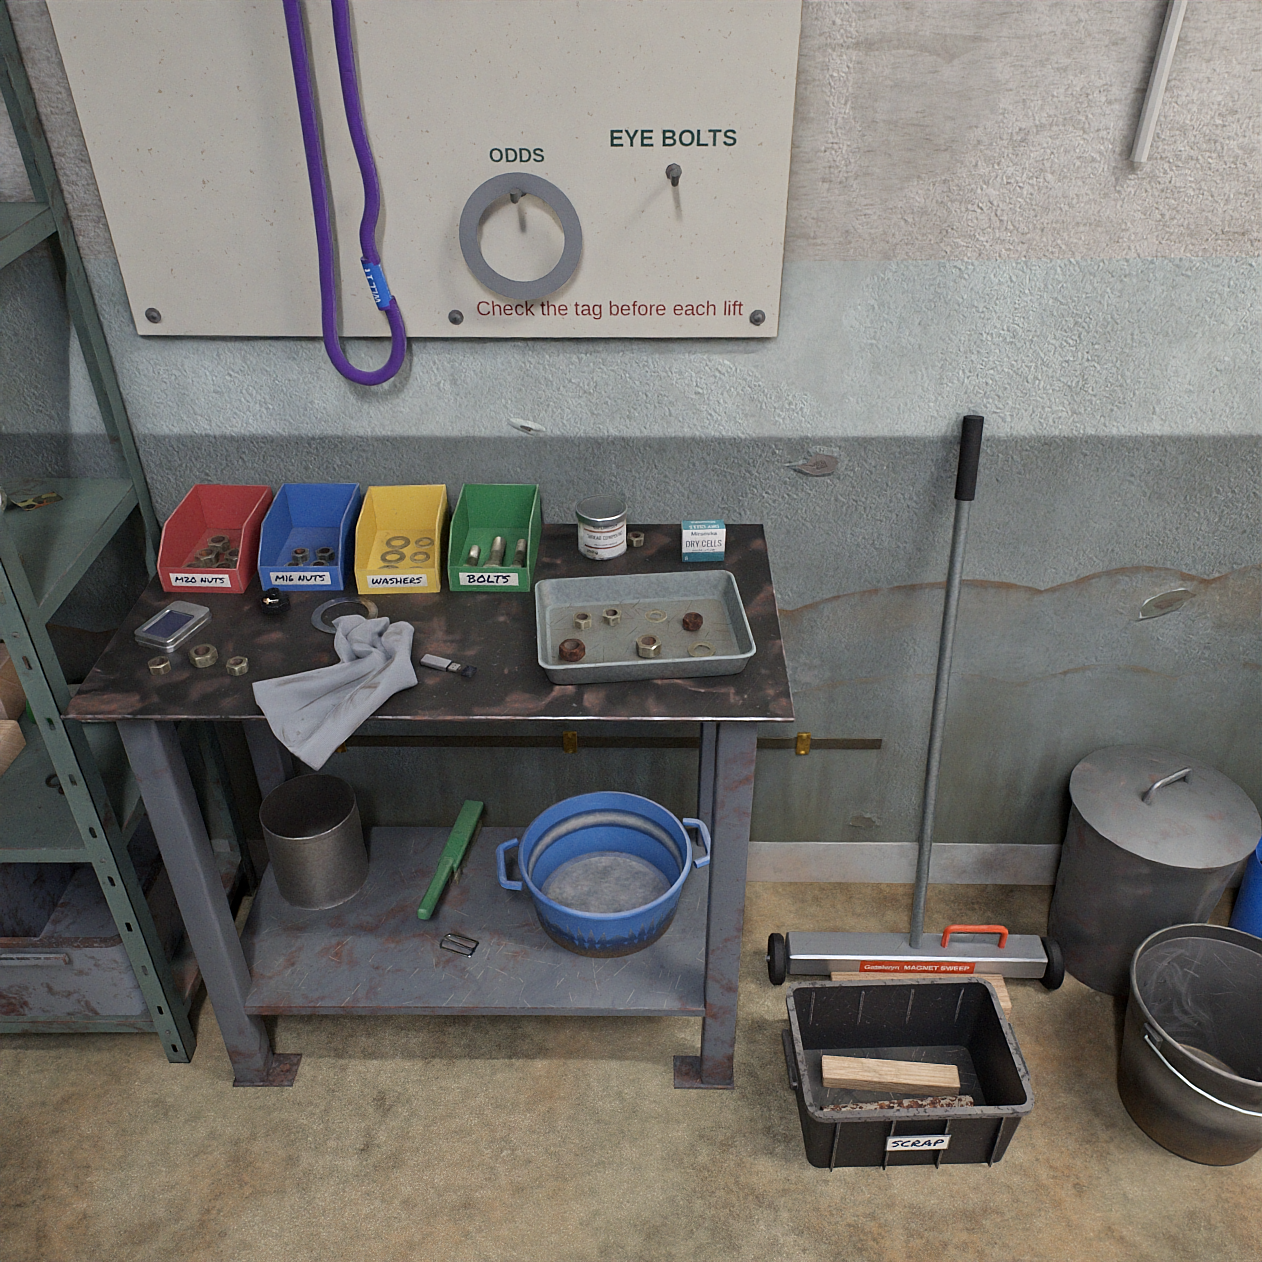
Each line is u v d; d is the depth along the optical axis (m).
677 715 1.407
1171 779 1.889
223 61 1.424
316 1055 1.964
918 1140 1.731
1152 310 1.605
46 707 1.510
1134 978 1.767
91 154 1.490
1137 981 1.857
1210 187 1.511
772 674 1.474
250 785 2.150
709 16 1.387
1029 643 1.935
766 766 2.104
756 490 1.775
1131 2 1.392
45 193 1.521
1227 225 1.539
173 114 1.460
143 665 1.498
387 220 1.529
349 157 1.485
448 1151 1.822
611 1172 1.792
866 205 1.527
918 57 1.426
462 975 1.851
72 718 1.416
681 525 1.693
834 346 1.639
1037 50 1.421
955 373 1.661
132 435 1.737
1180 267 1.571
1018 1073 1.751
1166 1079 1.732
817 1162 1.788
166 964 1.854
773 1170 1.794
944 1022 1.936
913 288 1.590
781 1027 2.002
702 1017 1.862
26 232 1.443
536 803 2.167
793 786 2.132
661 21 1.390
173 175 1.502
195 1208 1.755
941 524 1.805
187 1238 1.719
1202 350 1.637
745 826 1.563
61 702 1.518
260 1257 1.695
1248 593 1.872
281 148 1.480
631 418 1.708
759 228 1.528
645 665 1.439
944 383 1.670
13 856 1.684
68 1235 1.726
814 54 1.426
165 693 1.449
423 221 1.529
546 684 1.459
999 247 1.557
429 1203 1.755
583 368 1.664
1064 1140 1.834
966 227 1.542
